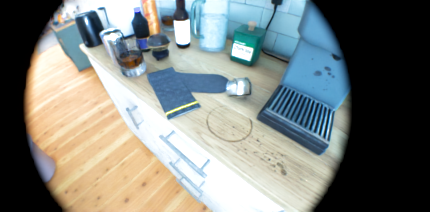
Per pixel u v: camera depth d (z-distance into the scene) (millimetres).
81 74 2120
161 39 462
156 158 1163
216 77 426
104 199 946
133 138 1302
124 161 1151
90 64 2258
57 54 2815
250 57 442
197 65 486
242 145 279
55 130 1384
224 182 373
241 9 522
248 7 500
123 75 465
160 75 431
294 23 426
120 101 824
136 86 421
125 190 994
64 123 1448
